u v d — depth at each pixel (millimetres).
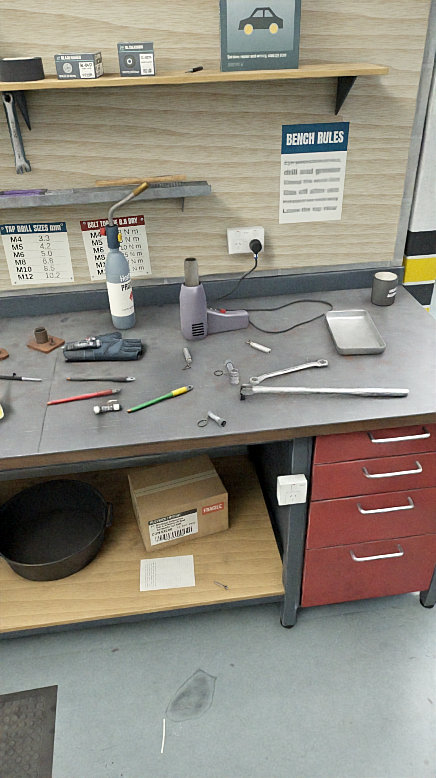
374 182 1856
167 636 1924
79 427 1419
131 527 2070
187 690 1770
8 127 1624
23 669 1840
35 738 1654
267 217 1870
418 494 1646
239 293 2009
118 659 1860
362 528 1693
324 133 1751
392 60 1667
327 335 1781
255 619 1969
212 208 1829
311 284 2028
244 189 1810
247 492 2204
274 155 1767
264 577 1875
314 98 1694
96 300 1949
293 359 1666
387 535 1726
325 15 1582
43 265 1854
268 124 1715
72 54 1434
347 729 1664
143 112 1651
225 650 1877
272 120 1711
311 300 1984
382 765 1583
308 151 1774
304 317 1887
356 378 1573
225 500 1968
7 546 1996
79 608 1795
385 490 1618
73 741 1655
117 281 1749
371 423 1435
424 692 1747
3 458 1333
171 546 1992
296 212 1874
